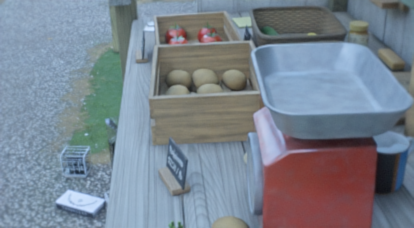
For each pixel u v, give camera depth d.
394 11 1.569
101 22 4.981
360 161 0.751
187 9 5.278
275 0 2.005
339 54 0.898
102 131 3.021
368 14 1.776
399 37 1.548
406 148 0.890
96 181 2.558
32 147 2.876
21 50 4.345
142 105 1.298
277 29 1.733
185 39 1.624
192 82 1.392
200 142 1.119
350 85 0.853
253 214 0.837
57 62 4.055
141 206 0.927
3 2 5.860
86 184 2.537
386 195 0.930
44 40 4.559
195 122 1.097
